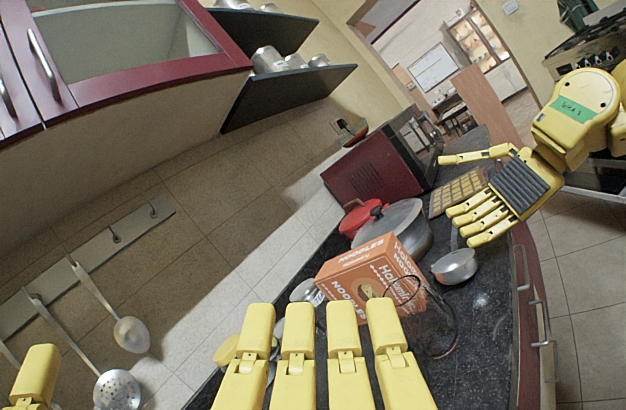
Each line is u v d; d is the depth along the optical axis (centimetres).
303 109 112.2
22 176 24.6
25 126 20.4
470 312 30.0
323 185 101.6
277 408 6.6
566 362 65.4
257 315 10.9
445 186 68.8
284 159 92.8
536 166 27.3
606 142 21.4
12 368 25.6
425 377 26.4
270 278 72.0
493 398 18.6
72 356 34.6
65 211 40.8
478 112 197.4
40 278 34.3
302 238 85.0
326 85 108.5
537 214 140.5
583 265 88.5
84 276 39.4
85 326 38.5
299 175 94.9
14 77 19.7
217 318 58.1
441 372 25.5
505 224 30.4
